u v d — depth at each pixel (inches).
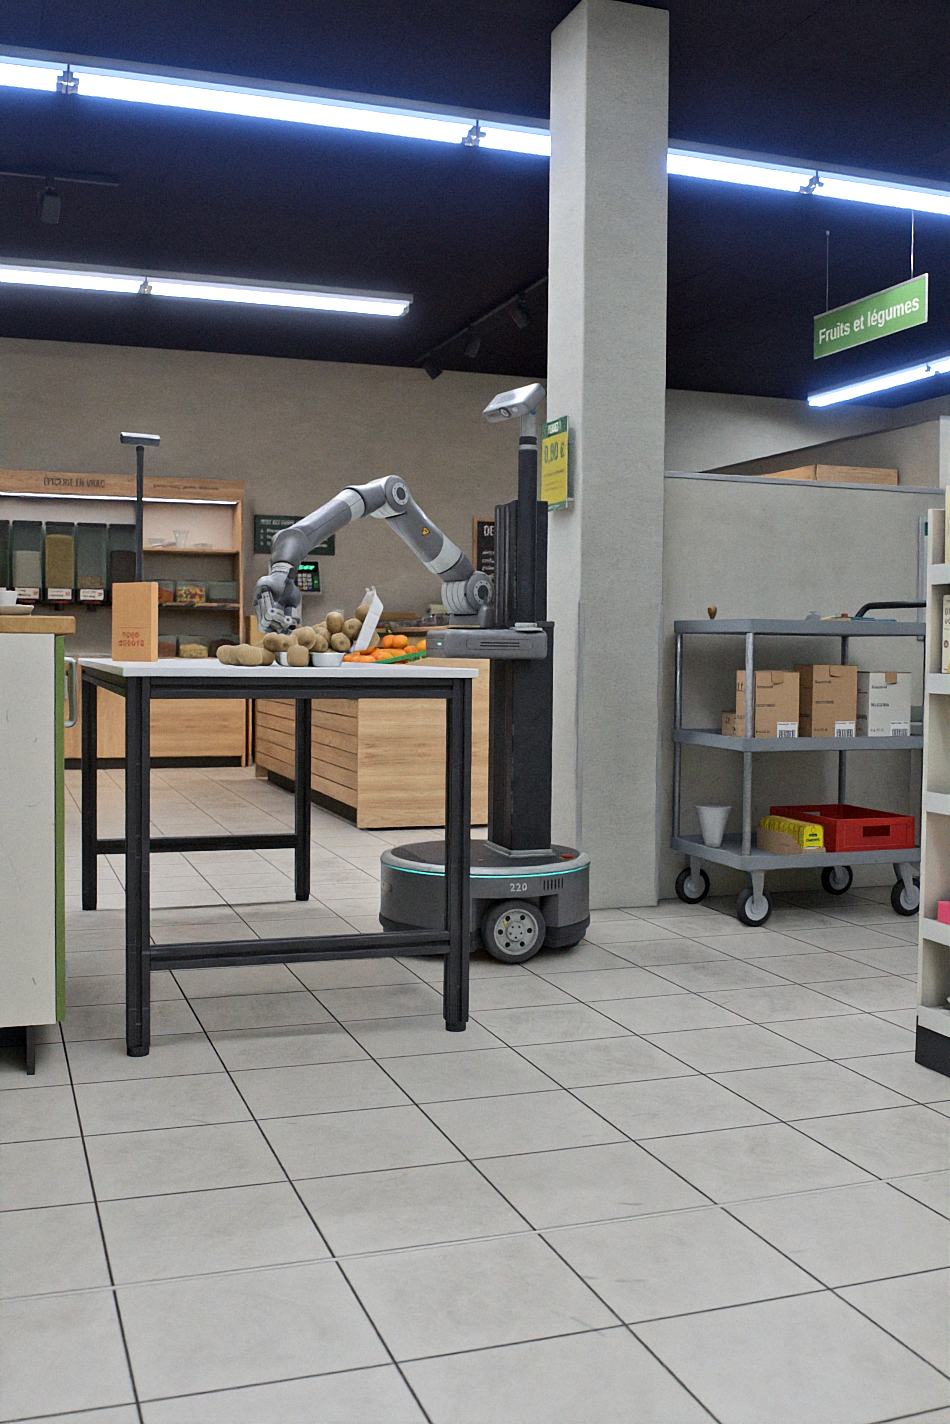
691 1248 77.14
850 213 260.53
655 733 180.56
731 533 188.59
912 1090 105.51
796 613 192.43
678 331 361.13
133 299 332.71
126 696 112.03
